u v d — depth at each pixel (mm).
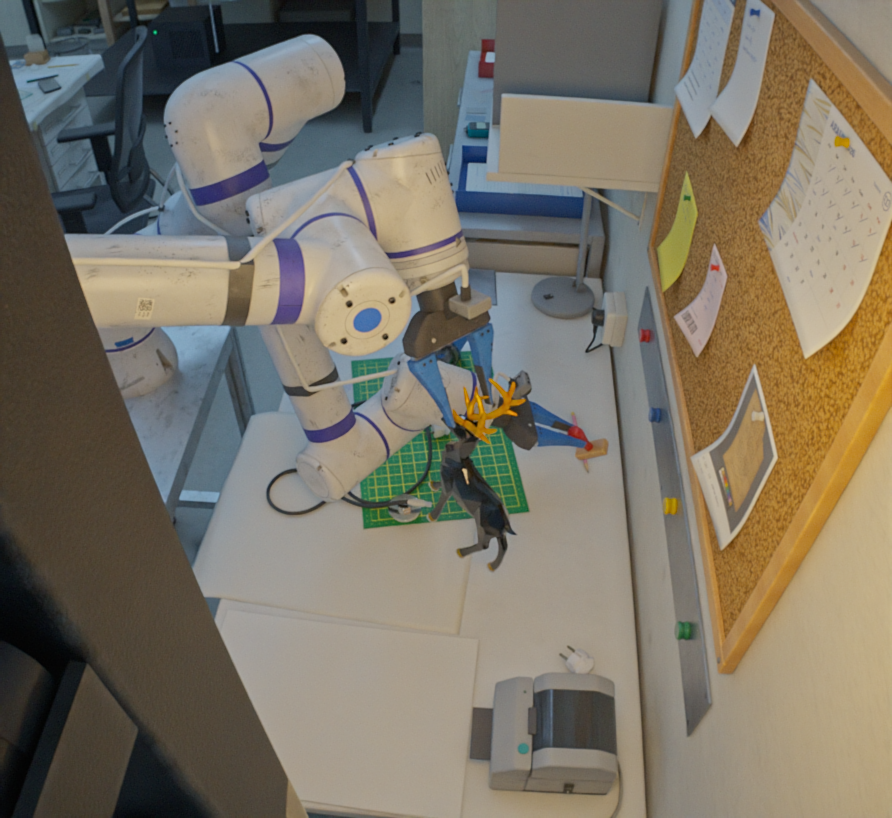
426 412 1226
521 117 1233
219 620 1254
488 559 1344
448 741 1110
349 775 1071
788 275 633
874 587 498
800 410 632
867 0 524
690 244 1039
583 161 1279
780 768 619
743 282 803
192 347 1681
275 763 220
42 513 94
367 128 4117
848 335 545
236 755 181
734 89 828
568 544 1365
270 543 1364
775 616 677
